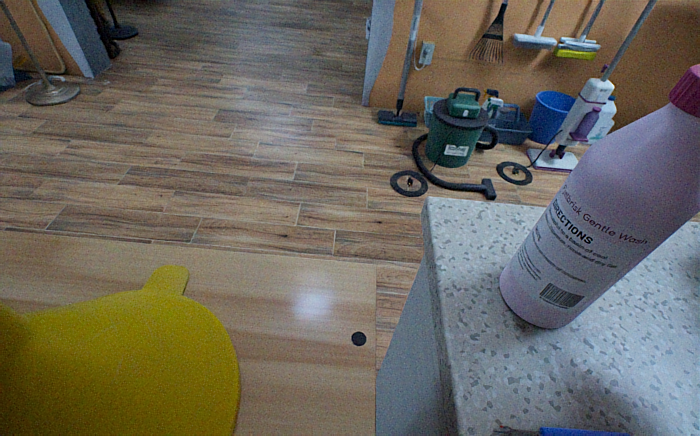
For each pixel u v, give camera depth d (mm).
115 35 2763
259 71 2600
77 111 2047
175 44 2803
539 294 289
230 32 3072
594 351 304
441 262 358
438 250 369
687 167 194
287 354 176
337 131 2133
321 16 3569
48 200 1555
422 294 418
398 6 1937
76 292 190
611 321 327
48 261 201
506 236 391
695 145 191
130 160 1787
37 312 113
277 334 183
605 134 2228
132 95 2219
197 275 203
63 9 2046
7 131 1865
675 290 359
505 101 2308
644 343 314
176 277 198
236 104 2250
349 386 168
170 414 128
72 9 2110
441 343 312
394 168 1927
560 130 1943
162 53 2671
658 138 199
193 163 1813
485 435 252
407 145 2092
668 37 1982
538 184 1937
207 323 170
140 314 143
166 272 200
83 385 109
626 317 331
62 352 107
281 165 1862
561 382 283
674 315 337
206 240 1476
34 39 2169
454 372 282
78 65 2275
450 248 372
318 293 202
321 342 182
